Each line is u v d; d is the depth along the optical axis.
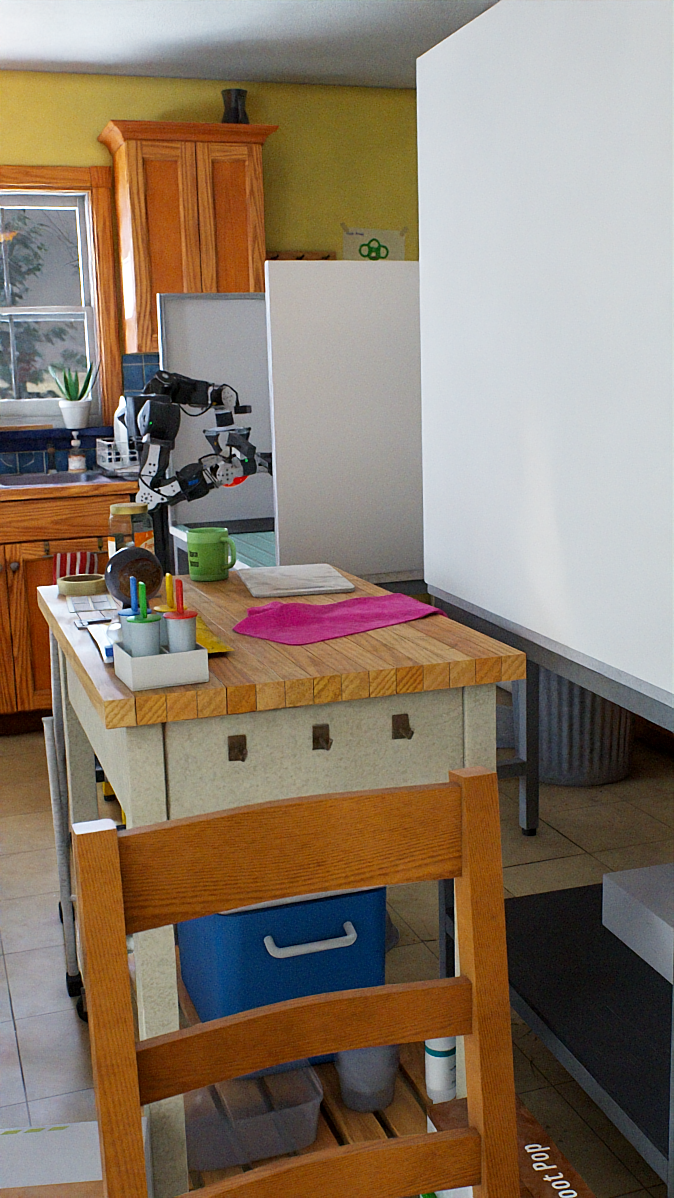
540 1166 1.636
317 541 3.040
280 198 5.029
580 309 1.700
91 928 0.975
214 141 4.596
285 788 1.704
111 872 0.978
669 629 1.545
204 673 1.633
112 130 4.514
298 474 2.994
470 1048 1.109
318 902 2.056
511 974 2.188
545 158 1.763
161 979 1.684
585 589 1.751
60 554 4.332
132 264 4.579
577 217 1.687
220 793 1.674
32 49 4.326
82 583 2.293
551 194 1.754
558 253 1.748
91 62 4.533
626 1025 2.011
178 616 1.617
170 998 1.693
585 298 1.684
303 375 2.958
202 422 4.167
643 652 1.611
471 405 2.091
